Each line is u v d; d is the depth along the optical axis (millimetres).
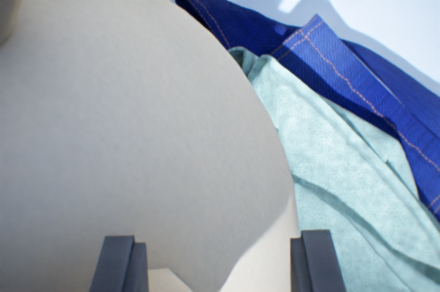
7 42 204
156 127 218
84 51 211
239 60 631
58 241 199
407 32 729
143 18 243
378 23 725
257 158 257
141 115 215
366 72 656
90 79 208
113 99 210
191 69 245
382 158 608
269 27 665
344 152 607
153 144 216
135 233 211
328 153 606
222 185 239
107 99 209
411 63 713
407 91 665
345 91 653
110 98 209
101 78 210
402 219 599
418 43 726
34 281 198
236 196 243
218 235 235
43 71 204
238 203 244
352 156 606
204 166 233
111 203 205
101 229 204
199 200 229
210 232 233
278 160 272
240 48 622
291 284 178
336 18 716
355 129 621
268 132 273
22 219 195
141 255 171
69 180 200
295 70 651
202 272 231
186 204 225
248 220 247
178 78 236
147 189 213
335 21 714
